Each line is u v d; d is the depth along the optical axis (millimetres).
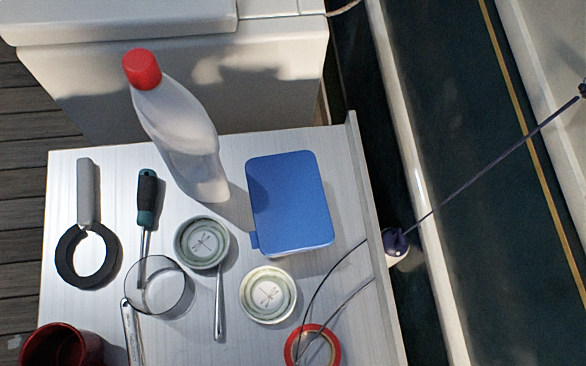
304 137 705
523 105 797
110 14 656
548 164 748
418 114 1273
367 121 1809
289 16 731
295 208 588
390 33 1431
